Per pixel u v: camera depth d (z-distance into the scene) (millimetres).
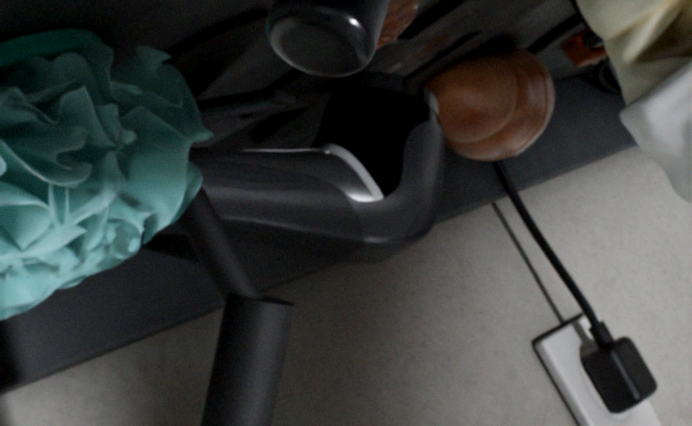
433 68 981
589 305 1194
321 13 250
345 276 1058
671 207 1432
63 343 835
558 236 1272
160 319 893
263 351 693
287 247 841
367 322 1052
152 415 882
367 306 1060
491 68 1014
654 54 421
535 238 1204
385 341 1056
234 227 820
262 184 815
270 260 982
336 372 1007
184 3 637
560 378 1166
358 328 1042
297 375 980
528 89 1027
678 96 412
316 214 824
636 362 1189
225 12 677
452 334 1112
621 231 1347
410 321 1085
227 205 808
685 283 1384
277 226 822
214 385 698
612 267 1309
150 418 880
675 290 1366
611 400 1179
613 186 1374
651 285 1341
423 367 1072
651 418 1223
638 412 1213
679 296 1366
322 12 250
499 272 1189
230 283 699
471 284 1156
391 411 1027
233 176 810
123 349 889
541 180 1261
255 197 813
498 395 1117
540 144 1281
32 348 819
